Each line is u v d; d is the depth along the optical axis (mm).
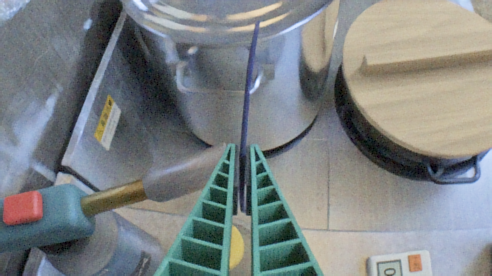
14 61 327
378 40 538
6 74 316
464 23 517
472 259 279
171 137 622
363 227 449
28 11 347
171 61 371
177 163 205
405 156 453
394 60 472
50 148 378
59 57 399
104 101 438
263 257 88
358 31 559
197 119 490
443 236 306
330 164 526
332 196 492
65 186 210
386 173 492
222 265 83
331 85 620
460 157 393
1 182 300
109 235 247
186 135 618
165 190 198
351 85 498
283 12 335
